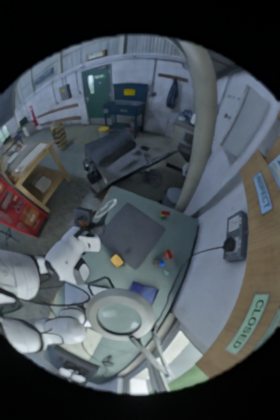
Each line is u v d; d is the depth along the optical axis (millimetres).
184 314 376
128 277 575
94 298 244
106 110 1735
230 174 494
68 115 2453
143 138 2364
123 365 242
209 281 373
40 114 2263
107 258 611
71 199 1625
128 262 606
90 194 1670
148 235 673
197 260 572
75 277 283
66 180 1776
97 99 1855
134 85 1320
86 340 350
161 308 499
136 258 617
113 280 563
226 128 332
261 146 205
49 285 1076
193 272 546
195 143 378
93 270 577
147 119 2190
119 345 362
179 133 1282
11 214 893
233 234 311
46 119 2591
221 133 396
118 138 1006
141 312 226
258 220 163
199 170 477
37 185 1387
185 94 1228
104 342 364
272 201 120
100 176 1053
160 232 683
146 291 535
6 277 70
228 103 257
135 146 1082
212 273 384
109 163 1003
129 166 1078
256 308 59
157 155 2103
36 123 2751
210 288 339
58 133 1714
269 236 114
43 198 1317
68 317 218
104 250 629
